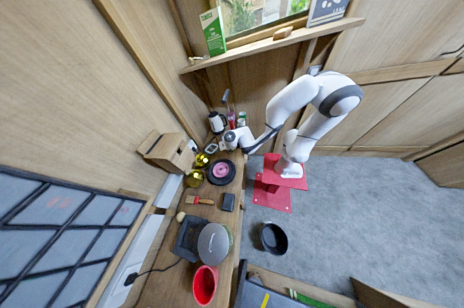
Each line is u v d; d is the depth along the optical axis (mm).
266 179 862
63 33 290
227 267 477
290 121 1170
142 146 466
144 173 530
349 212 1105
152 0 536
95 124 360
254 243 1142
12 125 230
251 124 1320
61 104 293
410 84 719
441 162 1031
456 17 484
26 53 242
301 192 1337
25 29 239
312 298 773
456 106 756
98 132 368
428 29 530
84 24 326
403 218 977
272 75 852
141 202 355
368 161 1364
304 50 674
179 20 676
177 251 514
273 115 415
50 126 277
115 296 393
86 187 224
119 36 404
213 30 590
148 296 476
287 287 835
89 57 340
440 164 1037
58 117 289
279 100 384
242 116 1085
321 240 1030
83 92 331
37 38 254
